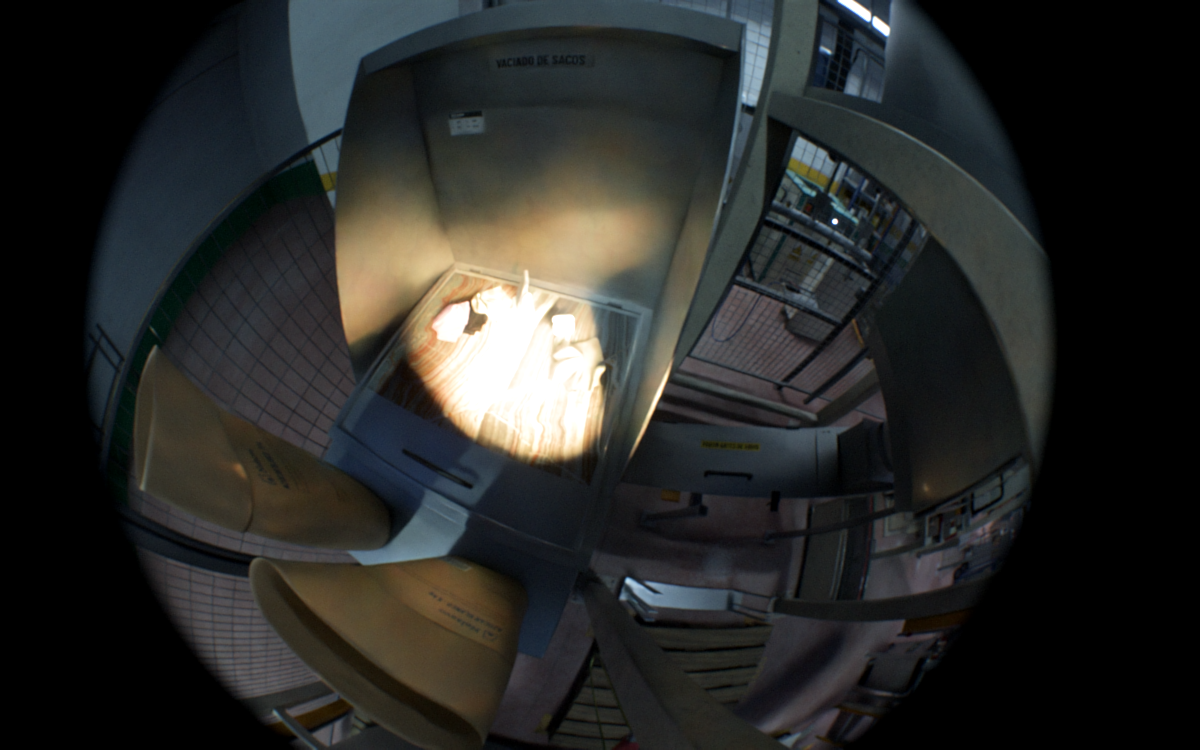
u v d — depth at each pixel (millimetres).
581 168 628
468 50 407
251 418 1405
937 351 209
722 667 632
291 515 221
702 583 1082
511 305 910
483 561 500
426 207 796
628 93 443
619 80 423
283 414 1500
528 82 470
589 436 665
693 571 1133
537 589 469
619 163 588
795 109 301
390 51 293
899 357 331
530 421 683
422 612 198
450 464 607
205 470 93
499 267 1009
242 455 196
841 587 633
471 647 165
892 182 116
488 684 112
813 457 617
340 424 625
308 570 130
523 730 450
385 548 481
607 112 493
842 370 1340
